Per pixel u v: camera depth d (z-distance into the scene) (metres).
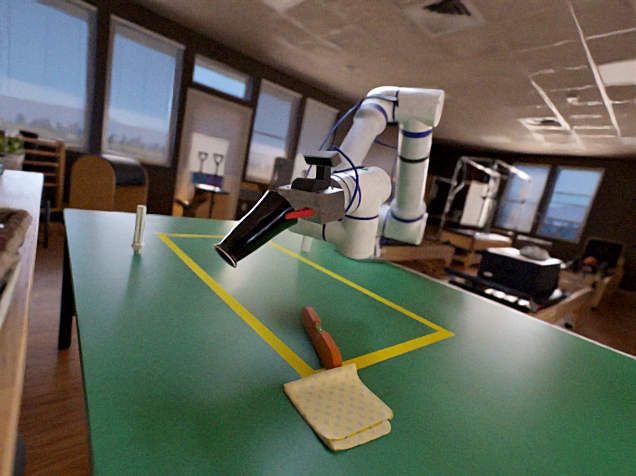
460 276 2.250
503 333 0.925
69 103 3.808
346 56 4.270
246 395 0.465
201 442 0.373
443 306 1.070
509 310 1.176
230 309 0.736
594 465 0.466
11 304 0.318
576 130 5.438
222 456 0.360
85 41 3.769
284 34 3.973
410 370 0.622
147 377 0.462
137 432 0.370
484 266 2.540
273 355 0.583
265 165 5.753
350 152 0.945
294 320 0.745
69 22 3.622
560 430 0.529
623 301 5.641
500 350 0.800
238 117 5.097
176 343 0.560
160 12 4.052
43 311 1.787
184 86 4.492
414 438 0.444
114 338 0.539
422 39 3.433
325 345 0.586
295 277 1.072
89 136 4.014
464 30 3.103
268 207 0.572
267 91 5.378
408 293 1.142
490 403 0.564
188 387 0.458
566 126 5.324
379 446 0.418
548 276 2.498
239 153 5.279
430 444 0.439
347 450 0.402
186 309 0.693
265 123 5.528
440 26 3.115
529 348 0.851
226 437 0.386
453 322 0.935
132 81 4.143
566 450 0.484
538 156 7.796
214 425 0.400
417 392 0.554
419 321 0.891
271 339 0.638
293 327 0.709
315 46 4.149
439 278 4.568
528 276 2.309
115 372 0.459
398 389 0.552
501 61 3.574
